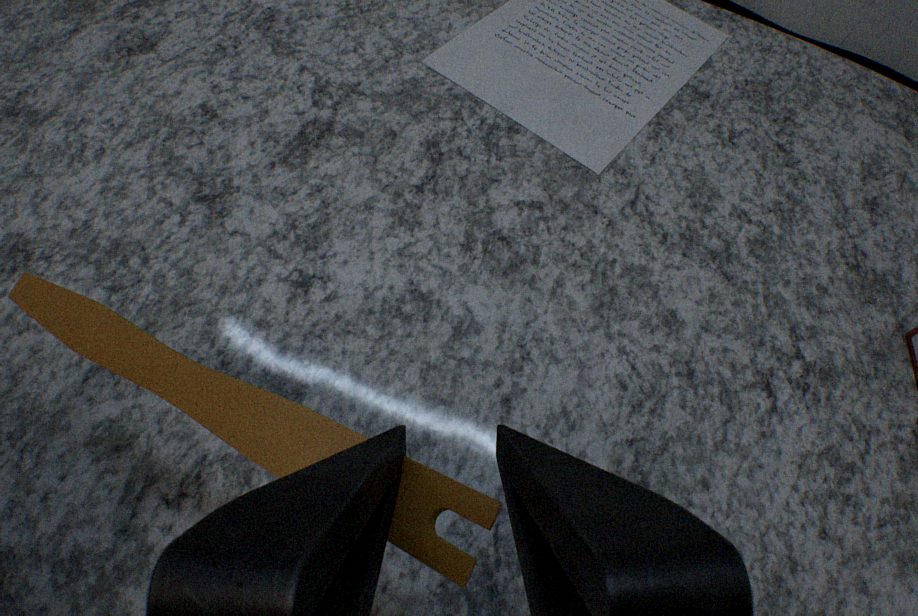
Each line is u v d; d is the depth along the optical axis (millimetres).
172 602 63
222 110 334
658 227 322
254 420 149
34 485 226
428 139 337
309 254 292
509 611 223
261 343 267
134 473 233
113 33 361
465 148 336
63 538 217
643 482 253
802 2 411
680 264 311
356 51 368
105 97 332
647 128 359
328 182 315
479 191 322
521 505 120
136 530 223
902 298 317
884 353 297
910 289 321
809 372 287
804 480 259
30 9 370
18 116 320
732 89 388
